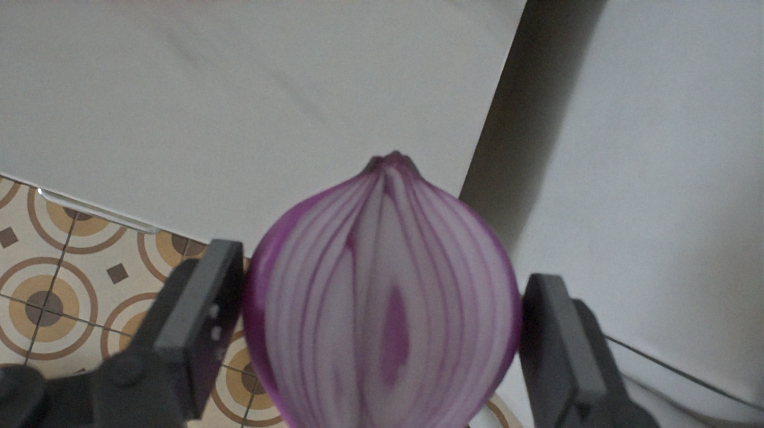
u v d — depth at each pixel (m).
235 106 0.325
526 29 0.554
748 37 0.192
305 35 0.327
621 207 0.239
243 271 0.134
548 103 0.396
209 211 0.325
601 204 0.259
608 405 0.095
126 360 0.091
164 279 1.186
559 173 0.327
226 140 0.325
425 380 0.122
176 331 0.101
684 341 0.171
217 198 0.326
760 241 0.155
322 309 0.120
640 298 0.202
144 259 1.183
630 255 0.219
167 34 0.322
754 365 0.144
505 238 0.387
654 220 0.211
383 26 0.330
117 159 0.321
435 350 0.122
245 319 0.118
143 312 1.184
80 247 1.173
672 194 0.205
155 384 0.090
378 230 0.134
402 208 0.133
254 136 0.326
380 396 0.127
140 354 0.094
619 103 0.277
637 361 0.211
